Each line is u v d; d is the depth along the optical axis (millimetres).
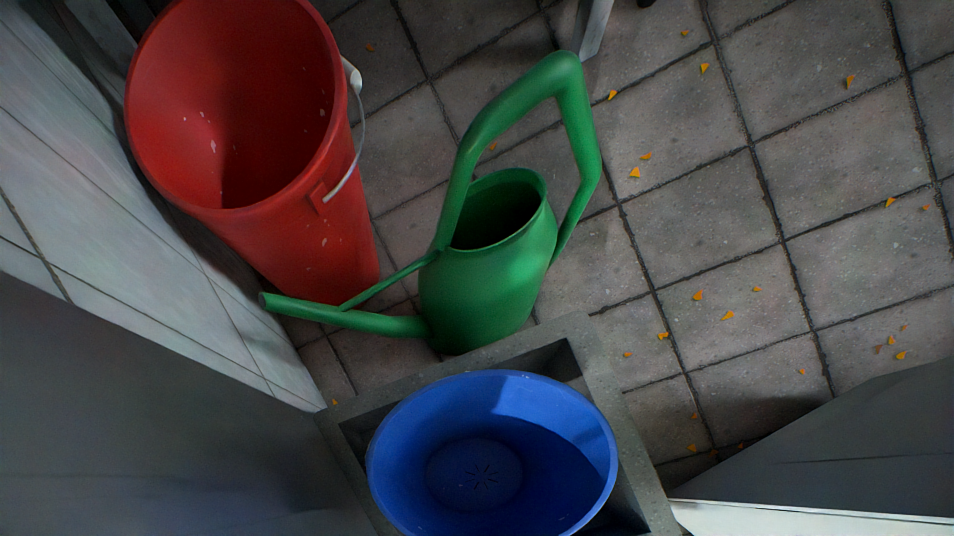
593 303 465
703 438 479
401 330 418
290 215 314
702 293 441
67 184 219
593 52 403
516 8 409
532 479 454
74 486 129
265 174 405
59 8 332
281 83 322
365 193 483
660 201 427
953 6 349
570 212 336
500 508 494
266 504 246
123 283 224
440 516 432
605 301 462
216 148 362
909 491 222
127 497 148
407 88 446
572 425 293
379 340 526
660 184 423
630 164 424
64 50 300
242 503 220
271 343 449
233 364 317
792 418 455
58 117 244
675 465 493
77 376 153
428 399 291
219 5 273
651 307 454
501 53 421
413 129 455
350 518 394
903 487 228
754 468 374
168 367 216
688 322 451
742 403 461
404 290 503
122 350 186
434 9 423
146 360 200
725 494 363
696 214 424
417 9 426
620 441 384
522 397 298
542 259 341
